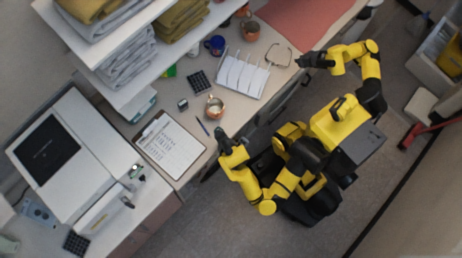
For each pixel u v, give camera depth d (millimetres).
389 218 2400
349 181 1852
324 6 2128
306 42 2042
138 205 1734
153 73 1374
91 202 1458
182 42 1421
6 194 1694
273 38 2039
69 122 1480
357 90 1663
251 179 1573
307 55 1768
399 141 2891
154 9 1067
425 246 1628
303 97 2941
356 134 1549
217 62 1971
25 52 1204
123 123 1837
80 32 992
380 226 2435
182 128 1845
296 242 2607
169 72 1857
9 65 1180
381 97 1625
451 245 1419
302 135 2177
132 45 1197
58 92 1522
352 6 2150
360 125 1566
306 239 2618
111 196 1495
